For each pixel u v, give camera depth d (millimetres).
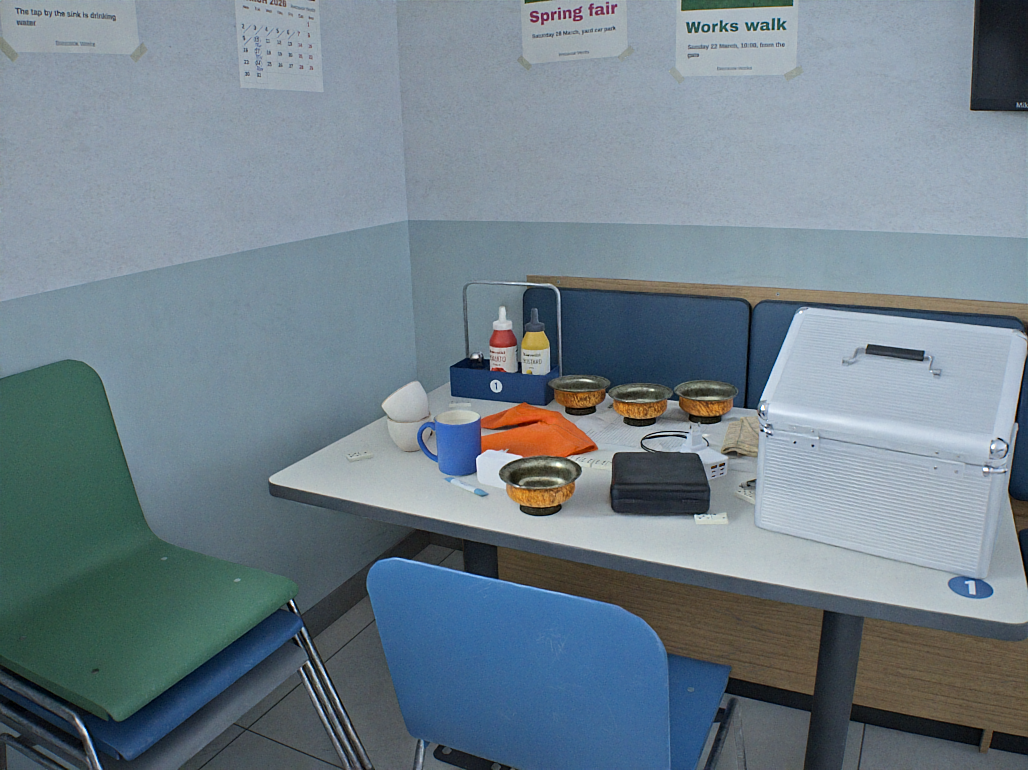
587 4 2052
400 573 994
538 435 1553
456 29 2231
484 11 2181
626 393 1689
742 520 1217
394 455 1522
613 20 2033
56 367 1407
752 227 2015
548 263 2289
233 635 1244
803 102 1885
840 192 1900
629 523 1223
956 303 1833
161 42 1588
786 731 1780
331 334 2185
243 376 1902
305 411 2116
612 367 2212
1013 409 979
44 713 1144
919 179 1813
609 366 2216
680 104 2015
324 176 2096
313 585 2202
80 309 1490
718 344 2070
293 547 2115
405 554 2593
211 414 1820
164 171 1636
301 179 2018
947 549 1026
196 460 1790
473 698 1047
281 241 1976
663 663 874
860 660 1708
